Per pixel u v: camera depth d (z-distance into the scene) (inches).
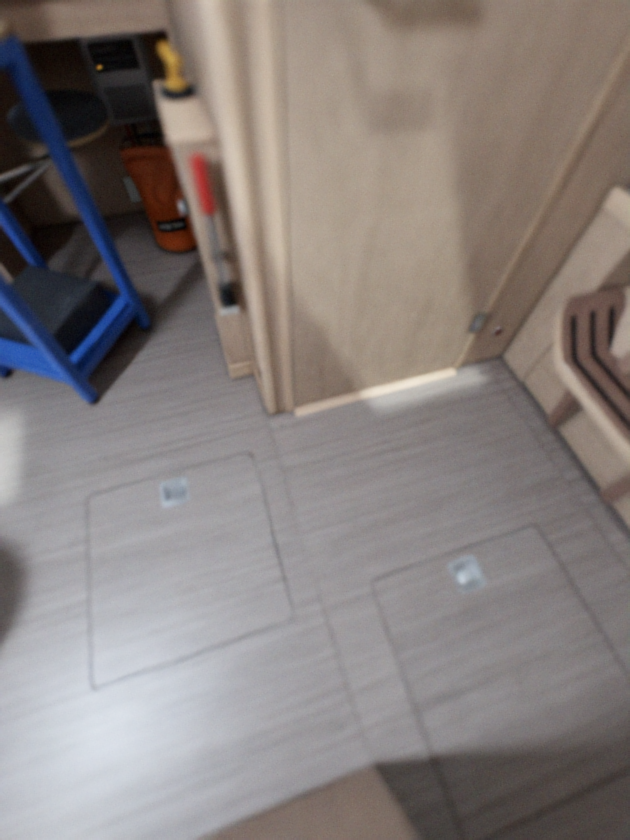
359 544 43.29
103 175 67.17
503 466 48.38
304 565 42.08
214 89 24.83
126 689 36.26
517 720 35.58
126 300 53.62
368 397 53.24
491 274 41.23
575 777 33.65
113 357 56.01
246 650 38.00
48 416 50.90
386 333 44.15
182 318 60.09
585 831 31.96
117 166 66.70
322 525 44.29
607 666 37.83
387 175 28.50
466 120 26.93
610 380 40.55
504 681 37.07
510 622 39.62
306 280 34.30
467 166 29.88
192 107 31.31
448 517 45.01
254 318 36.42
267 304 35.51
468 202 32.68
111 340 51.45
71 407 51.65
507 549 43.29
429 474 47.67
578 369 41.21
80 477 46.72
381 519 44.76
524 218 36.08
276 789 32.93
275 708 35.73
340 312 39.00
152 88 59.55
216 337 58.25
